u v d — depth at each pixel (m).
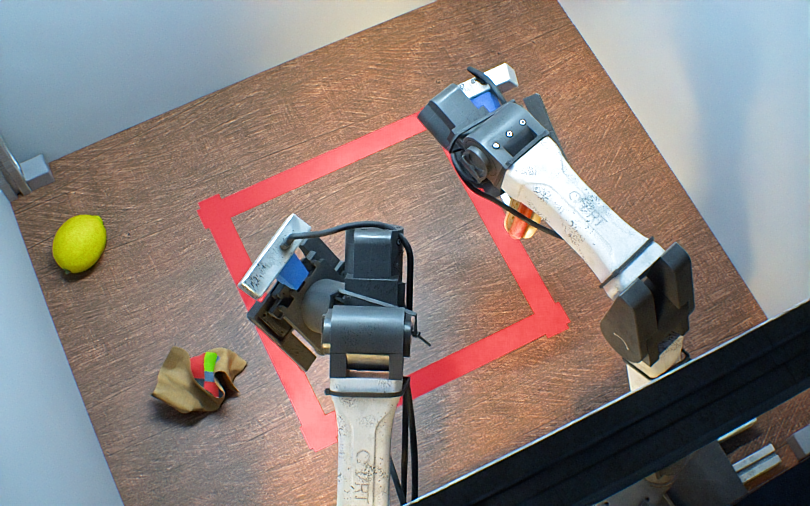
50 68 1.540
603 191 1.709
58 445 1.244
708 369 0.574
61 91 1.596
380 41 1.825
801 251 1.446
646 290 1.115
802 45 1.245
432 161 1.731
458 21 1.841
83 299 1.636
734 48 1.392
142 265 1.659
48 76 1.553
